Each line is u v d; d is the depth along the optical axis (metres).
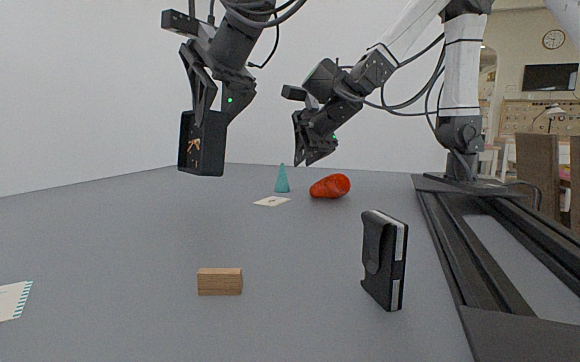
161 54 1.165
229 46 0.445
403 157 1.149
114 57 0.972
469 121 0.642
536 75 5.152
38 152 0.781
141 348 0.244
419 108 1.105
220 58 0.455
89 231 0.499
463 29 0.611
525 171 1.979
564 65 5.018
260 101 1.285
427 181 0.720
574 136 1.447
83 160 0.897
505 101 5.378
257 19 0.427
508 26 5.209
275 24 0.355
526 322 0.208
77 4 0.850
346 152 1.211
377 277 0.309
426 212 0.576
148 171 1.102
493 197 0.603
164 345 0.247
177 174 1.048
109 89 0.963
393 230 0.279
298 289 0.333
